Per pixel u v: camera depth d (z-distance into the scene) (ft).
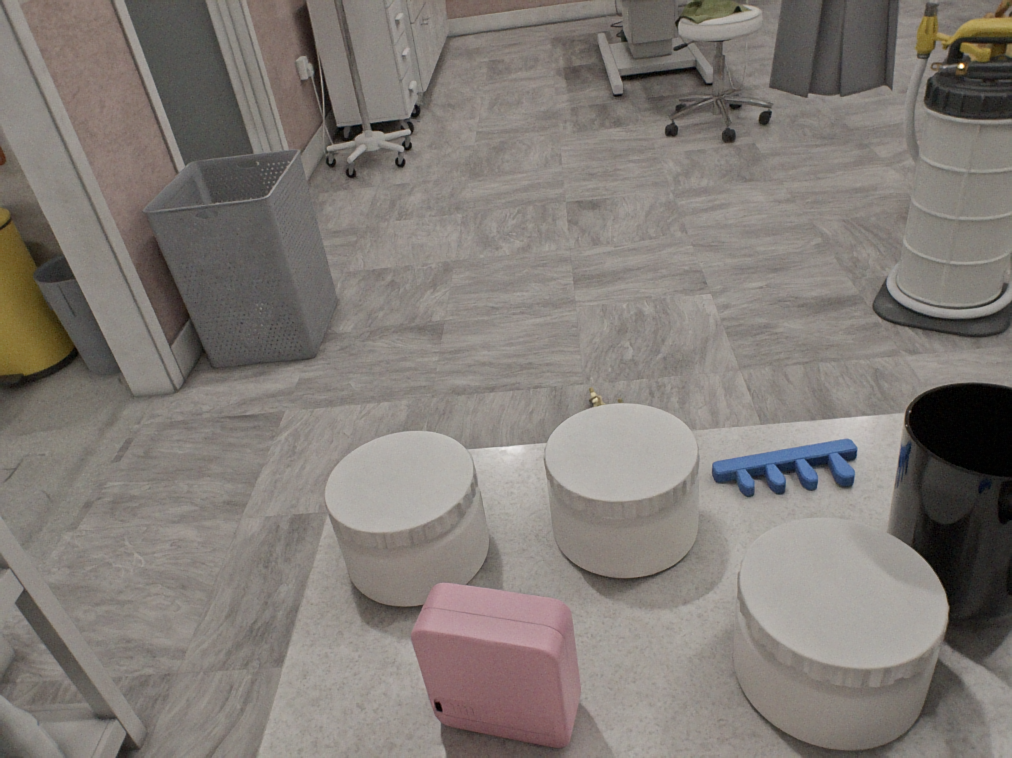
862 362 6.783
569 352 7.483
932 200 6.632
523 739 1.270
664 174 10.740
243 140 11.593
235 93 11.004
